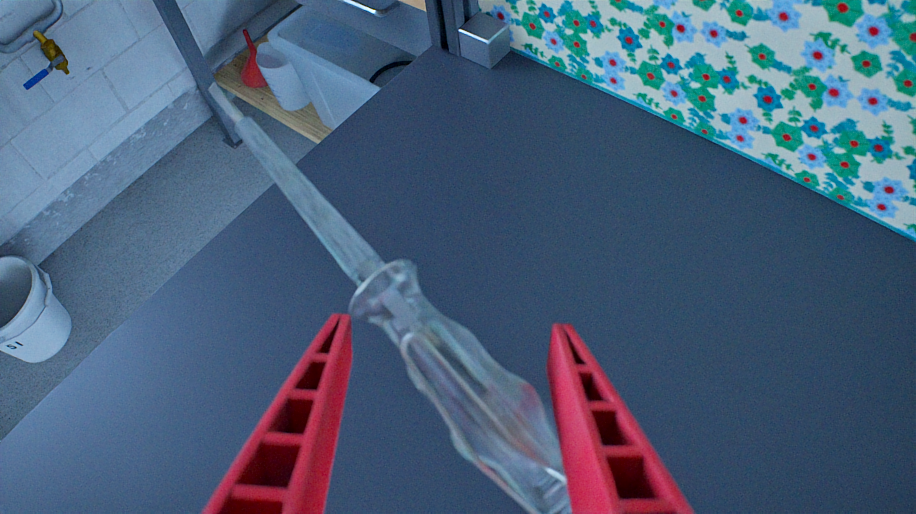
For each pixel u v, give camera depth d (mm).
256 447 104
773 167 548
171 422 479
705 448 429
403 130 620
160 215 1764
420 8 784
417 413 465
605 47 580
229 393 488
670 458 428
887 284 479
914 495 393
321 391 120
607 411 120
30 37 1361
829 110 470
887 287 478
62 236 1740
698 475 420
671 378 459
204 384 494
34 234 1663
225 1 1793
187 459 462
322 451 114
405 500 432
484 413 133
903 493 395
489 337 492
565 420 130
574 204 552
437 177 584
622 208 545
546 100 623
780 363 455
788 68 469
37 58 1441
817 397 438
